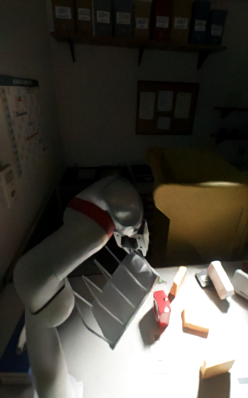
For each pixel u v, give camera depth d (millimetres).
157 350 724
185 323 794
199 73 2208
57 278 342
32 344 479
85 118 2222
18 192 1134
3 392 610
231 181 1136
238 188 1100
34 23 1472
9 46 1068
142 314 840
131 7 1672
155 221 2049
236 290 941
